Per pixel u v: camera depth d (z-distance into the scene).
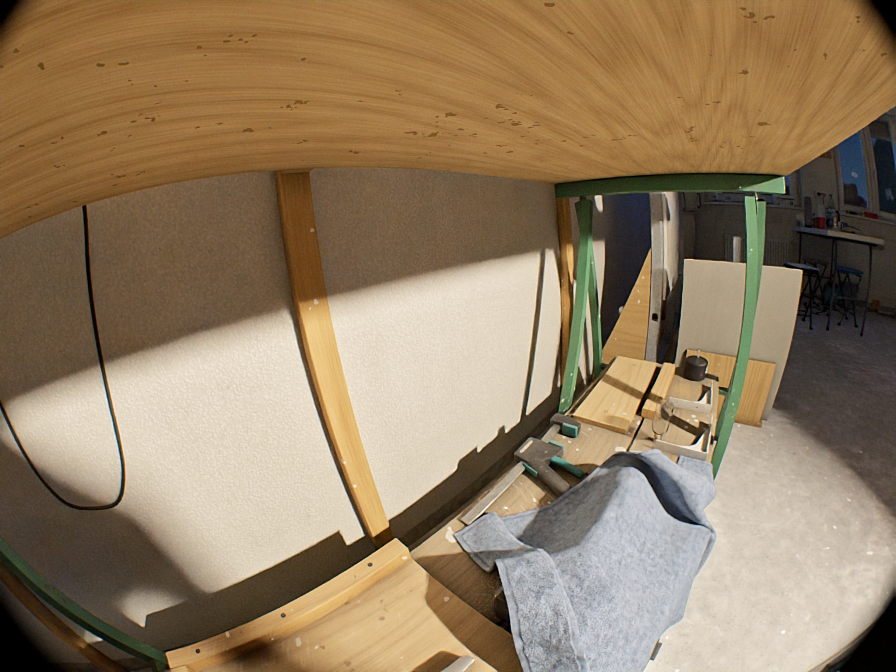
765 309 0.669
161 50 0.067
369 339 0.520
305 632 0.246
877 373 0.519
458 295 0.657
